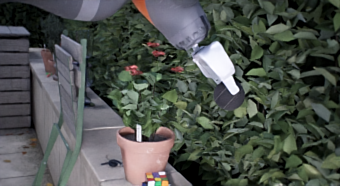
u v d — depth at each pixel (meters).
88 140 1.578
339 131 0.973
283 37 1.109
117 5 0.813
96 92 3.747
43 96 2.752
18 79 3.288
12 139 3.123
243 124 1.344
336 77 1.058
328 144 1.025
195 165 1.958
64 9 0.771
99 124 1.781
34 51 3.923
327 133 1.097
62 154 2.087
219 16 1.343
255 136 1.257
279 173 1.176
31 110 3.635
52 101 2.137
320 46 1.050
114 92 1.204
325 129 1.077
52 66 2.598
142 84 1.116
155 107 1.208
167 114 1.812
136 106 1.151
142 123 1.149
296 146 1.204
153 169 1.197
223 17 1.329
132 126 1.222
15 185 2.382
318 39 1.101
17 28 3.625
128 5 2.491
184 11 0.882
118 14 2.525
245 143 1.386
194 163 1.967
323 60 1.182
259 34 1.130
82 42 1.414
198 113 1.556
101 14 0.816
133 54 2.159
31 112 3.643
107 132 1.684
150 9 0.888
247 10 1.175
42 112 2.845
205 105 1.485
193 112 1.735
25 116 3.374
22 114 3.360
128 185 1.214
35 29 4.364
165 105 1.229
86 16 0.810
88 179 1.529
